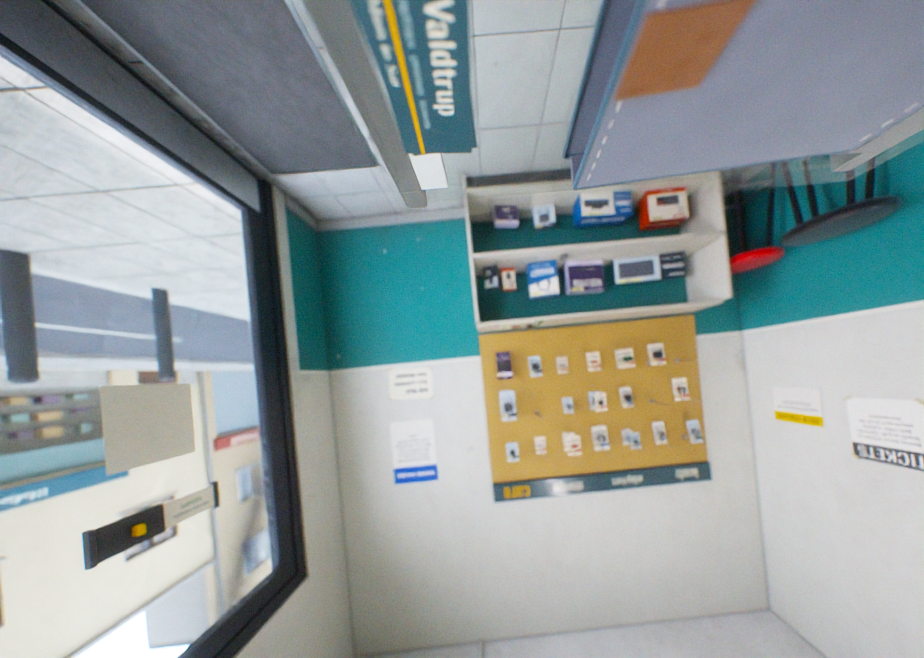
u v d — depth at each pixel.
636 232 1.592
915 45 0.129
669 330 1.569
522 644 1.523
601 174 0.196
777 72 0.135
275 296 1.224
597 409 1.462
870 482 1.101
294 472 1.239
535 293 1.442
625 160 0.185
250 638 0.962
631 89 0.136
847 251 1.104
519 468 1.550
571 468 1.554
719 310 1.595
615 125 0.157
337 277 1.564
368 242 1.569
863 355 1.087
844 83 0.144
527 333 1.557
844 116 0.166
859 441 1.122
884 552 1.079
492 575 1.565
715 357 1.594
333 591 1.417
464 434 1.569
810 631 1.377
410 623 1.556
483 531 1.566
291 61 0.795
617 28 0.133
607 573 1.574
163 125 0.843
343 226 1.558
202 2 0.660
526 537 1.569
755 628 1.487
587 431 1.557
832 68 0.136
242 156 1.097
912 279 0.944
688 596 1.580
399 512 1.560
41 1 0.619
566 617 1.569
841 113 0.164
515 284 1.482
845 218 0.948
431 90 0.146
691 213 1.501
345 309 1.564
